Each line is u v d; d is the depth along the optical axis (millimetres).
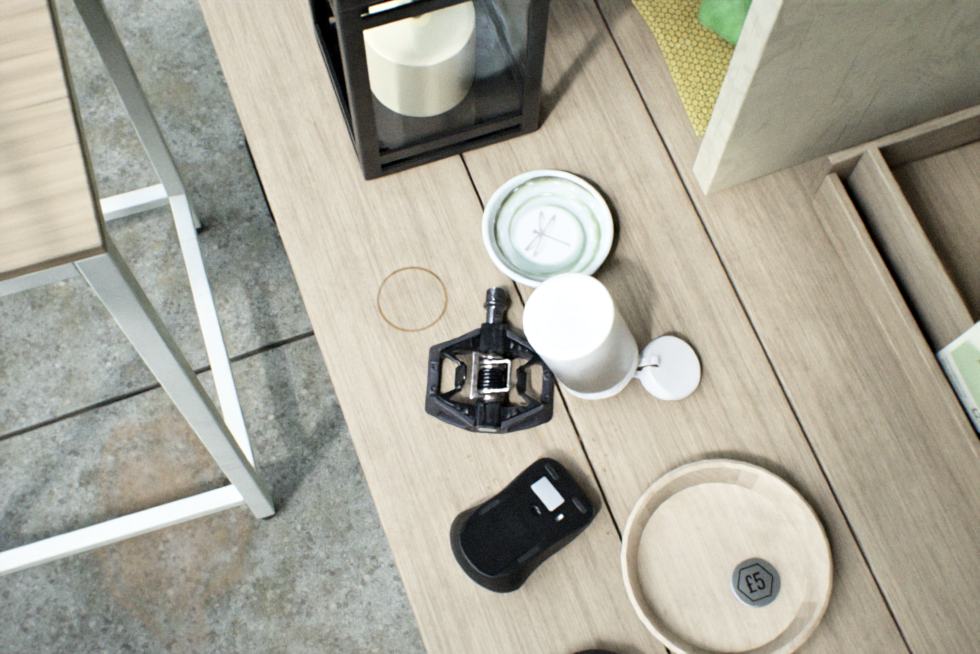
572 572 838
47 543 1565
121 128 1928
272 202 935
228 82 974
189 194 1789
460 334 899
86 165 914
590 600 832
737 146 876
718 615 821
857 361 893
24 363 1791
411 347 895
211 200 1885
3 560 1557
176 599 1673
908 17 789
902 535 849
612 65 980
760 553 836
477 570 802
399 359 892
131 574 1684
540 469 837
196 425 1282
